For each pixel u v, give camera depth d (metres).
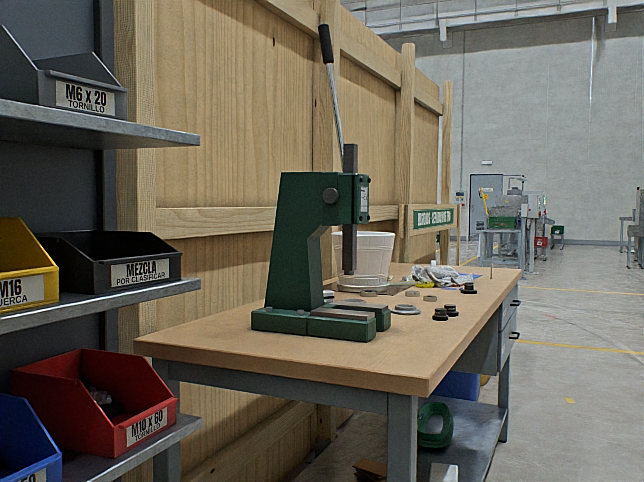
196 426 1.144
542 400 3.571
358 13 19.371
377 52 3.444
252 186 2.178
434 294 2.098
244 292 2.152
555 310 6.573
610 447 2.890
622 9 16.165
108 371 1.177
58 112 0.817
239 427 2.152
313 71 2.636
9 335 1.062
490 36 17.704
